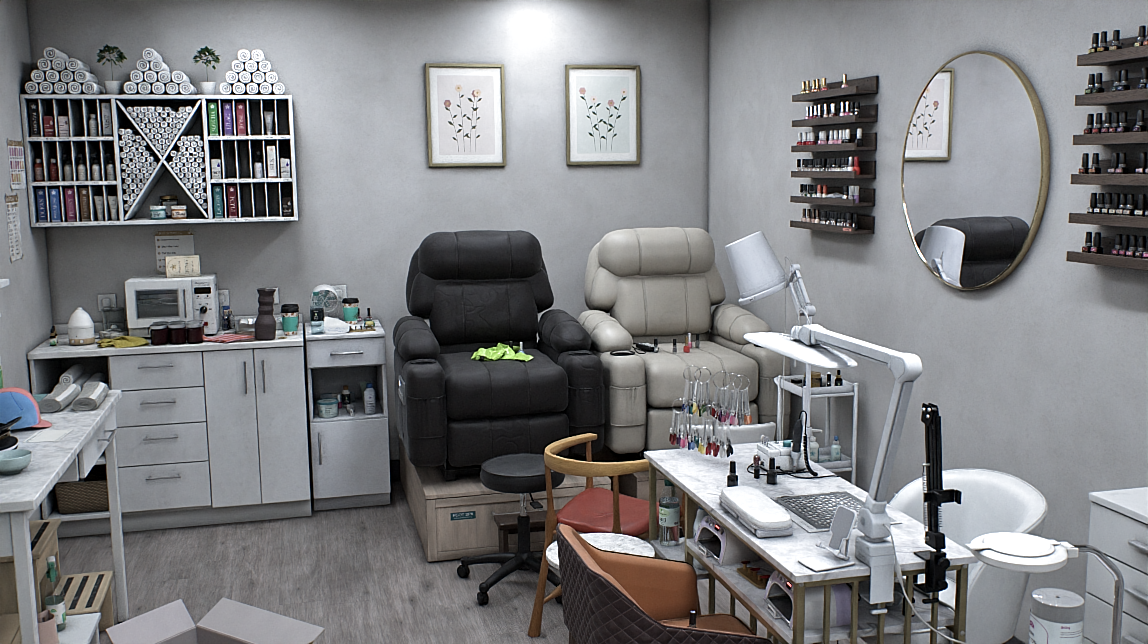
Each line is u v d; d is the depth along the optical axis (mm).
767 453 3198
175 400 5049
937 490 2430
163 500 5132
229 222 5585
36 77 5010
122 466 5066
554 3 5834
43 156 5055
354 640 3958
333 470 5394
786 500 2937
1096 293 3203
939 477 2444
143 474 5094
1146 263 2876
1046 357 3432
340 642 3942
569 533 2790
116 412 5027
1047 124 3376
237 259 5619
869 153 4432
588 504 4036
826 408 4787
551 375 4771
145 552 4897
